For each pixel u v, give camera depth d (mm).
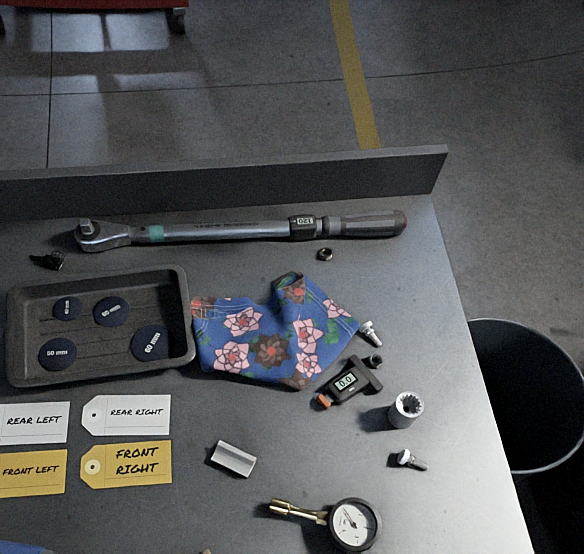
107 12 2357
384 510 654
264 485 664
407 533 643
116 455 677
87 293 766
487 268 1864
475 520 650
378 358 726
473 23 2343
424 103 2172
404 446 686
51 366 718
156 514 649
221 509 652
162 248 803
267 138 2092
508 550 637
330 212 832
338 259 798
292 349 706
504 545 639
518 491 1560
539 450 1242
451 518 651
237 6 2387
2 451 679
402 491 663
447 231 1925
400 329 753
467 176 2025
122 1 2190
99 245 780
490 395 1419
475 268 1863
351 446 685
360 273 789
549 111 2151
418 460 670
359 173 794
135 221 822
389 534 643
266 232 789
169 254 799
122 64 2242
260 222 788
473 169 2039
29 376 716
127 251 800
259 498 658
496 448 686
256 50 2284
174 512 651
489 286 1835
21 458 674
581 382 1128
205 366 700
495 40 2303
